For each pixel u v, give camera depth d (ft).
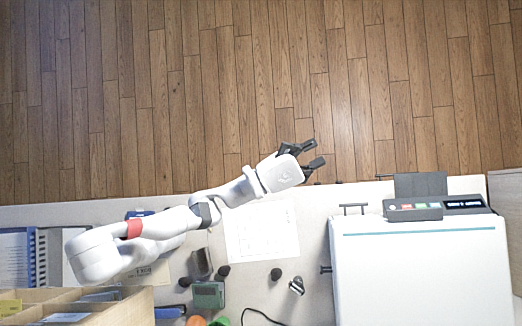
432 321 3.332
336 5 7.237
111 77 7.895
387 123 6.973
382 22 7.084
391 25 7.055
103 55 7.951
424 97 6.896
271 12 7.430
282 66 7.338
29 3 8.298
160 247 4.090
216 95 7.516
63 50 8.105
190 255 4.721
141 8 7.871
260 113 7.357
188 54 7.654
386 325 3.390
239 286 4.604
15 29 8.319
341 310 3.459
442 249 3.350
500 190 5.940
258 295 4.562
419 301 3.357
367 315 3.419
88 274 2.325
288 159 3.000
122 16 7.930
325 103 7.170
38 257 4.849
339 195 4.475
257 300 4.561
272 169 3.032
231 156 7.401
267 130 7.317
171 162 7.591
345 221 3.648
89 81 7.970
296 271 4.507
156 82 7.731
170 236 2.868
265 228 4.591
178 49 7.693
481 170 6.680
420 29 6.971
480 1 6.833
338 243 3.493
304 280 4.487
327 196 4.497
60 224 5.023
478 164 6.693
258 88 7.389
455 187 4.280
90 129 7.907
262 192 3.022
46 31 8.195
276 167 3.026
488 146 6.683
